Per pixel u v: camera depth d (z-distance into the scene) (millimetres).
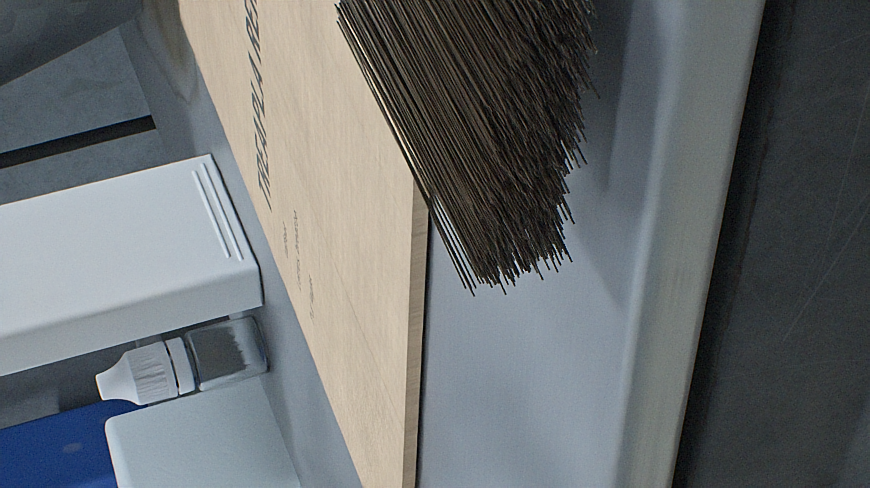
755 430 353
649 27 224
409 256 365
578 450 304
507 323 325
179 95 687
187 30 584
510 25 221
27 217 623
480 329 345
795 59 274
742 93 229
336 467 566
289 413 636
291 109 447
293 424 634
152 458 667
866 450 375
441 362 384
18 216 623
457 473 399
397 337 399
